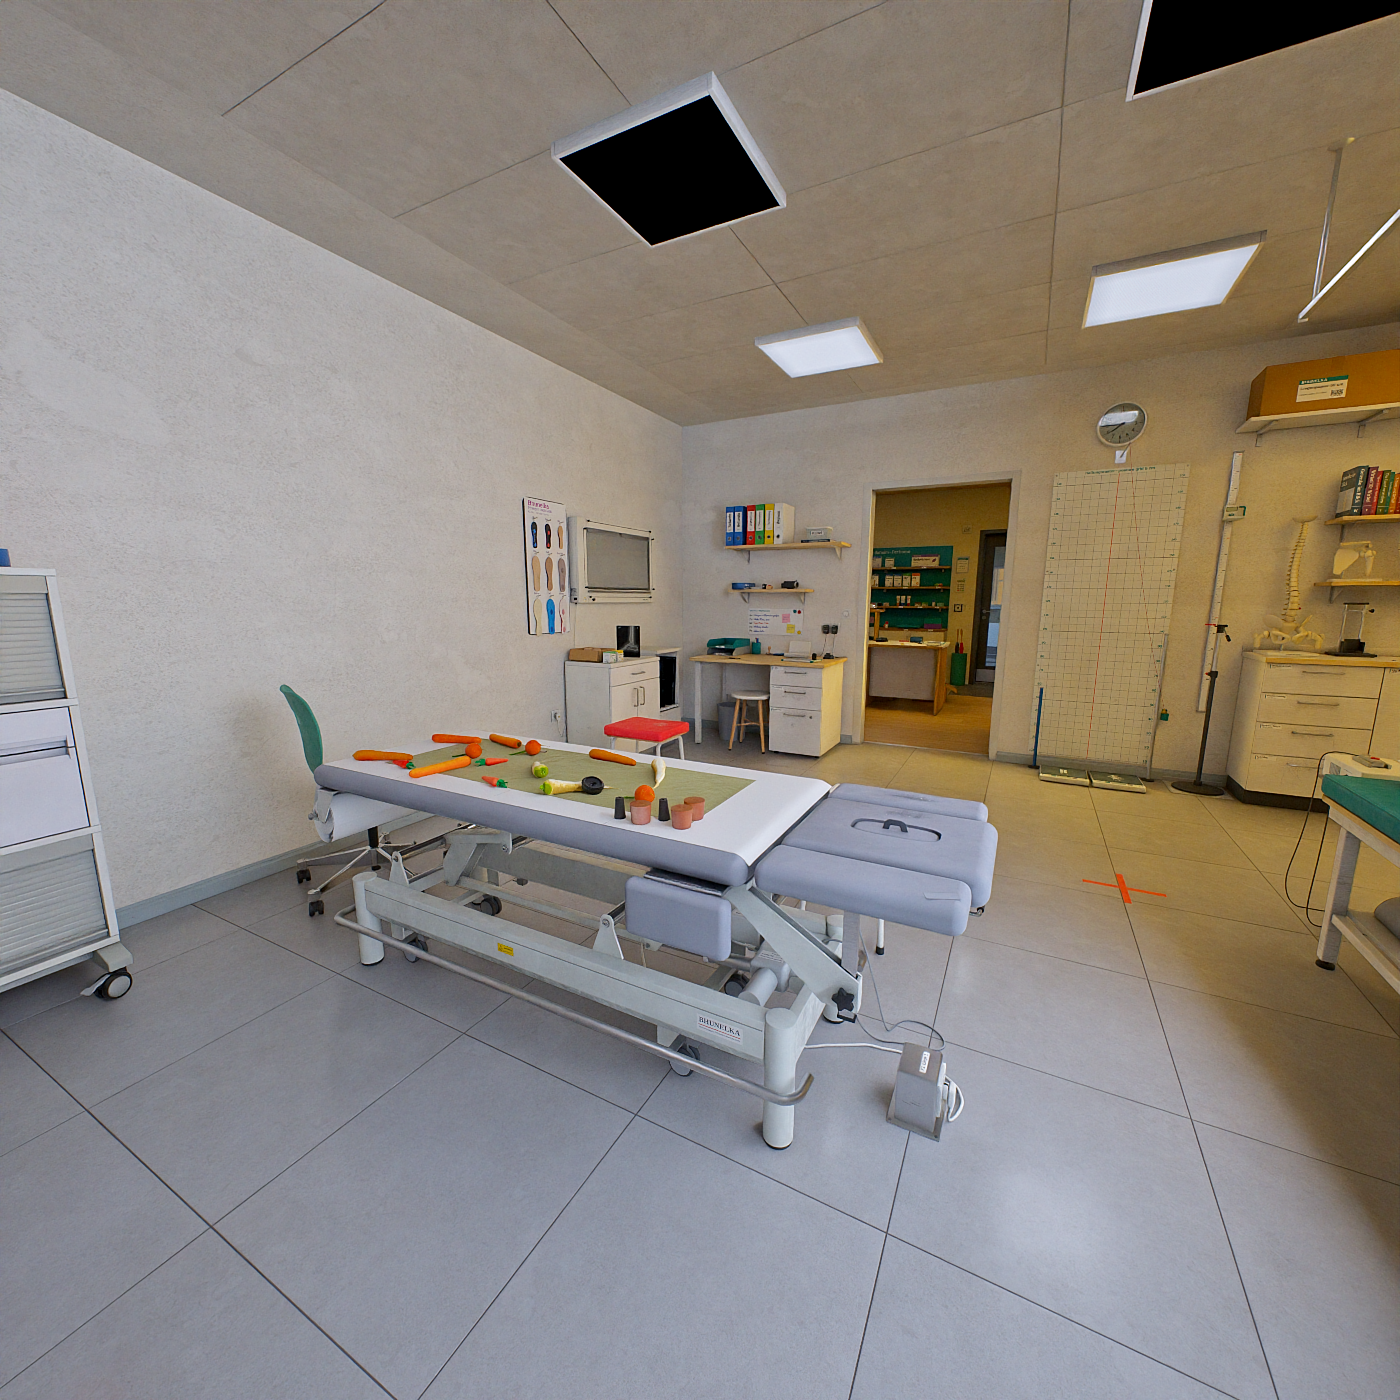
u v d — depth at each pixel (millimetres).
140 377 2186
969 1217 1215
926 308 3216
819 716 4588
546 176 2220
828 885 1144
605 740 4230
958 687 8520
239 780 2572
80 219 2020
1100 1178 1297
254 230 2457
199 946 2148
